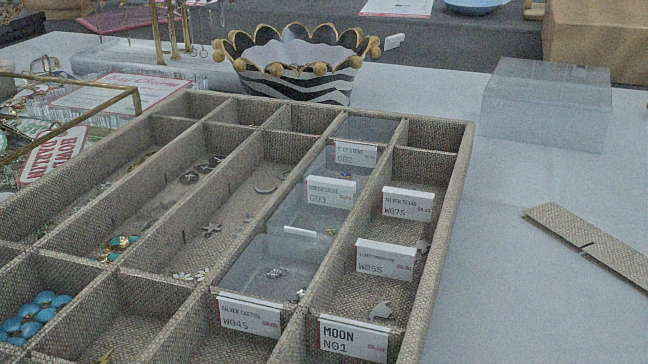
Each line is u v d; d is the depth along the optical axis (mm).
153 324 271
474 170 418
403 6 906
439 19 830
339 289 294
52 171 353
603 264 315
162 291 263
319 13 867
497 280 307
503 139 465
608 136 470
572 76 591
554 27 575
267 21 828
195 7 919
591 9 616
